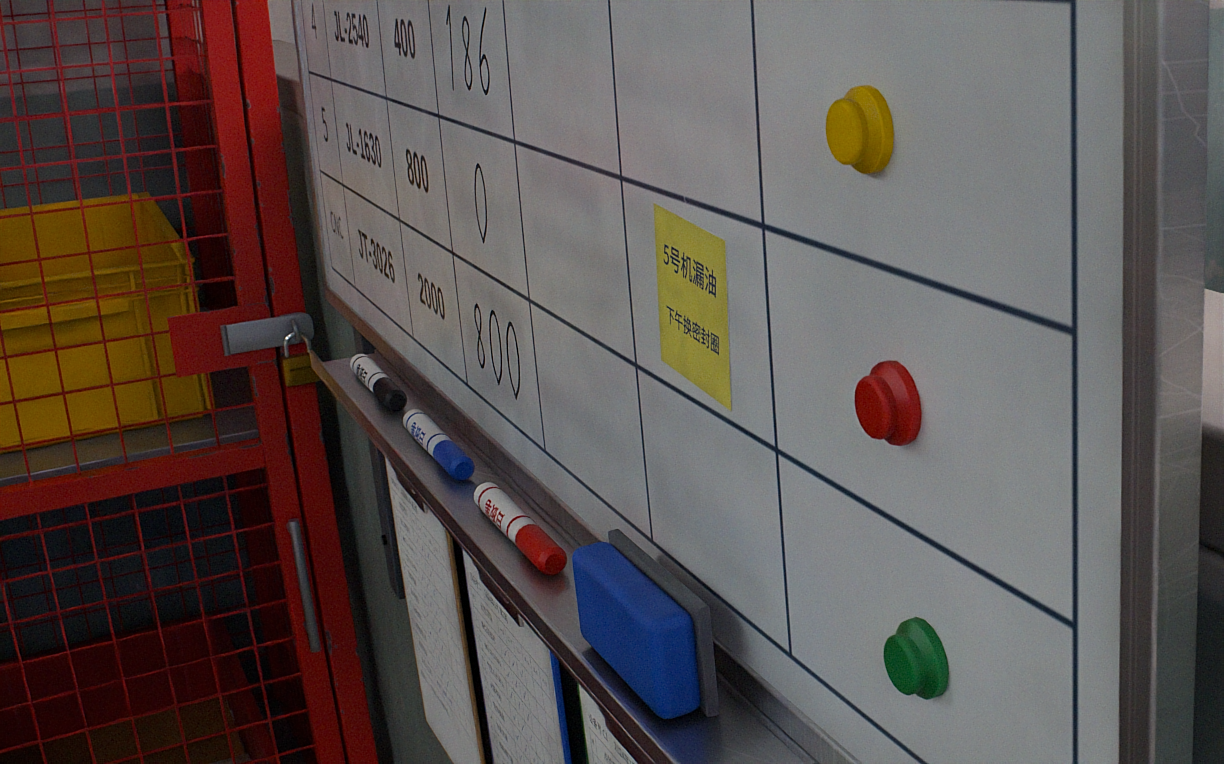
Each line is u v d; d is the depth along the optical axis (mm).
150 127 2212
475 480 947
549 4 741
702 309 638
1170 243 385
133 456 1587
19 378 1573
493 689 1161
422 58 967
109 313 1608
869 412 506
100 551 2287
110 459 1573
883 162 490
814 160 534
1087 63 399
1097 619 438
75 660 2165
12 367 1567
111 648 2195
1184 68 375
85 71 2139
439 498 885
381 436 998
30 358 1576
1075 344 424
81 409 1620
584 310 770
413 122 1013
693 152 621
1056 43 408
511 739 1142
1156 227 382
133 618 2338
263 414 1628
